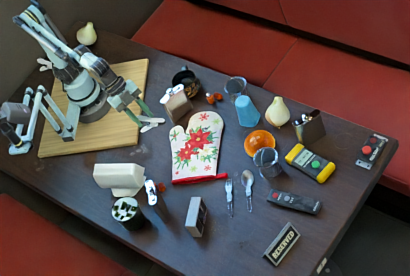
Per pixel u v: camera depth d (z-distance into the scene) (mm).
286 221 2246
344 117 2755
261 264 2186
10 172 2712
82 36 2933
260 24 3182
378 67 2846
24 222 2923
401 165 2563
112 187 2472
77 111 2645
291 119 2465
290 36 3083
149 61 2828
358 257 2910
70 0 3042
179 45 3241
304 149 2349
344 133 2369
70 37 3055
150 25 3377
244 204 2327
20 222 2928
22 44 2922
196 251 2279
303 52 3003
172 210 2395
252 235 2253
